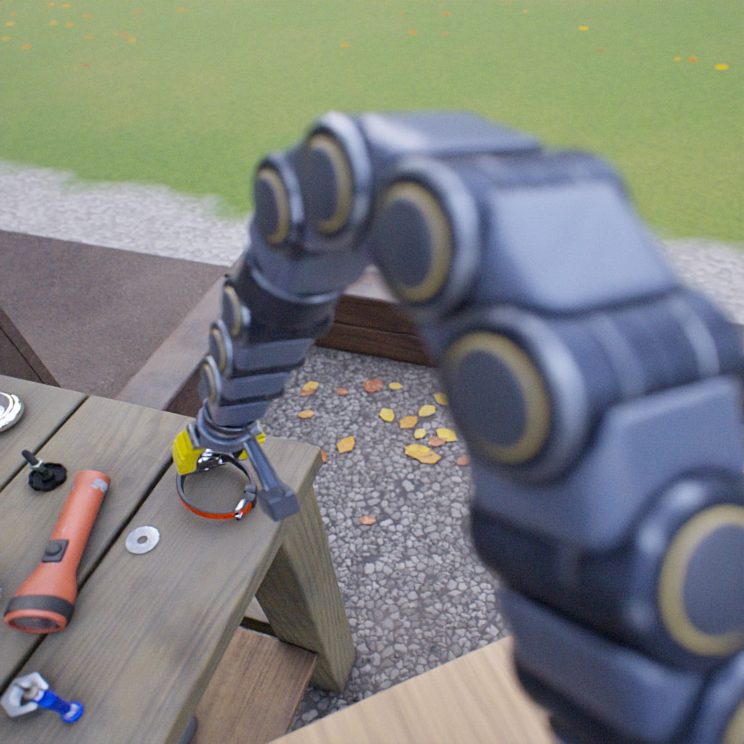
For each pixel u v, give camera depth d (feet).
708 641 0.511
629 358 0.501
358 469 5.522
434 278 0.578
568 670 0.593
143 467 2.325
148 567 2.045
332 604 3.331
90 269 7.899
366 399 6.101
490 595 4.674
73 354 6.806
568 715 0.637
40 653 1.878
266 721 3.286
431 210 0.557
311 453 2.328
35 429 2.489
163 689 1.786
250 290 1.081
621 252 0.553
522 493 0.563
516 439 0.520
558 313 0.513
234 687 3.408
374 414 5.961
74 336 7.014
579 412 0.477
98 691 1.794
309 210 0.761
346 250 0.803
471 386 0.549
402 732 1.834
